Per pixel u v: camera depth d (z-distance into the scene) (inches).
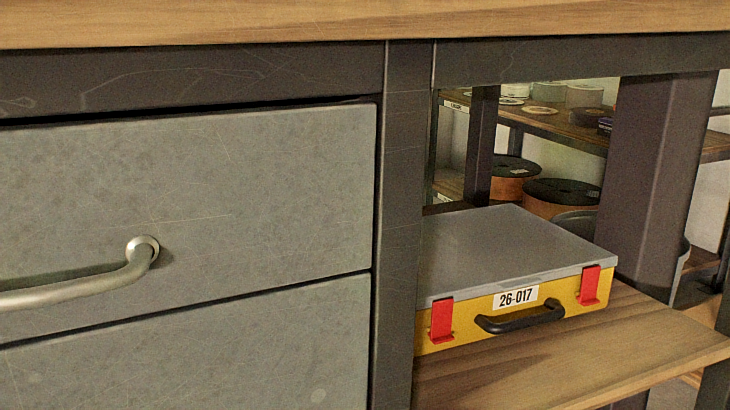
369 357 20.98
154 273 16.25
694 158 38.70
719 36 23.49
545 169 104.72
